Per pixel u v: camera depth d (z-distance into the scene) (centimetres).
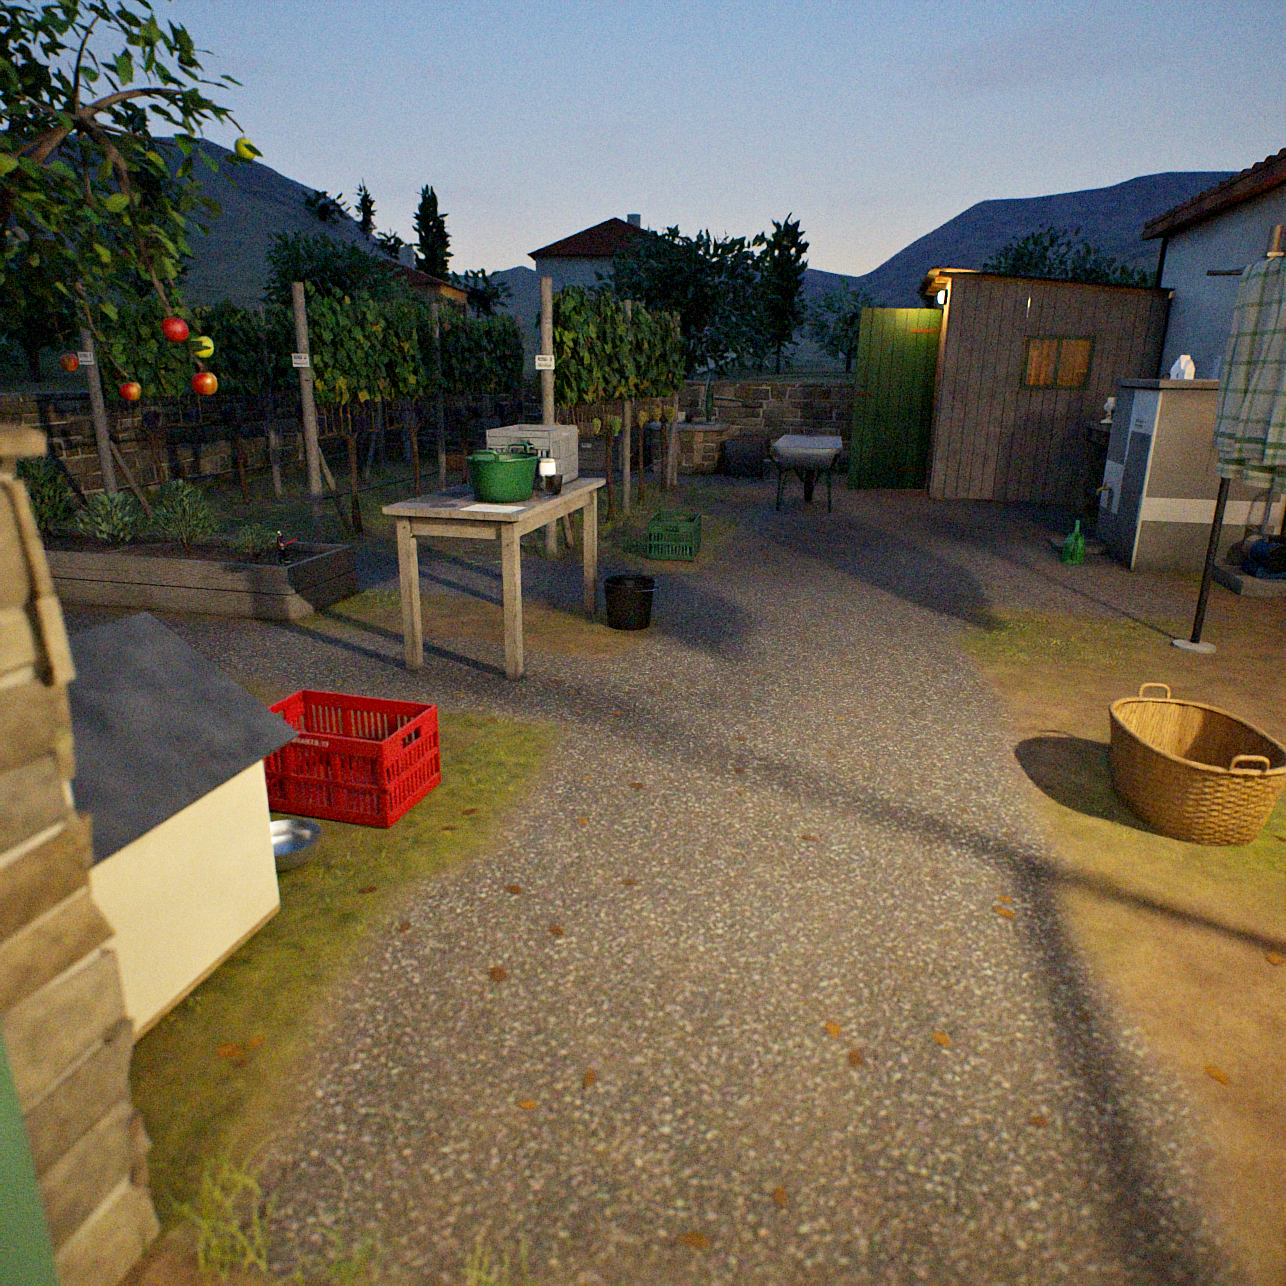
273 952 212.1
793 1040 185.9
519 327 1039.1
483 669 411.0
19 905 112.9
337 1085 173.2
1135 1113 168.5
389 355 759.9
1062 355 1116.0
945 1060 181.0
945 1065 179.7
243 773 204.2
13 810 111.5
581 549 682.5
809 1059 180.9
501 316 1009.7
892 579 594.9
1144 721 306.8
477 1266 138.7
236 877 204.6
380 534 734.8
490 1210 147.9
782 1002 197.1
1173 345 847.3
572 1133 162.9
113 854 162.4
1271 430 328.2
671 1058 180.8
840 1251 141.6
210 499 913.9
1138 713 306.9
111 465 720.1
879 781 303.2
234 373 847.0
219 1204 148.2
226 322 825.0
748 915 228.3
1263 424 344.6
